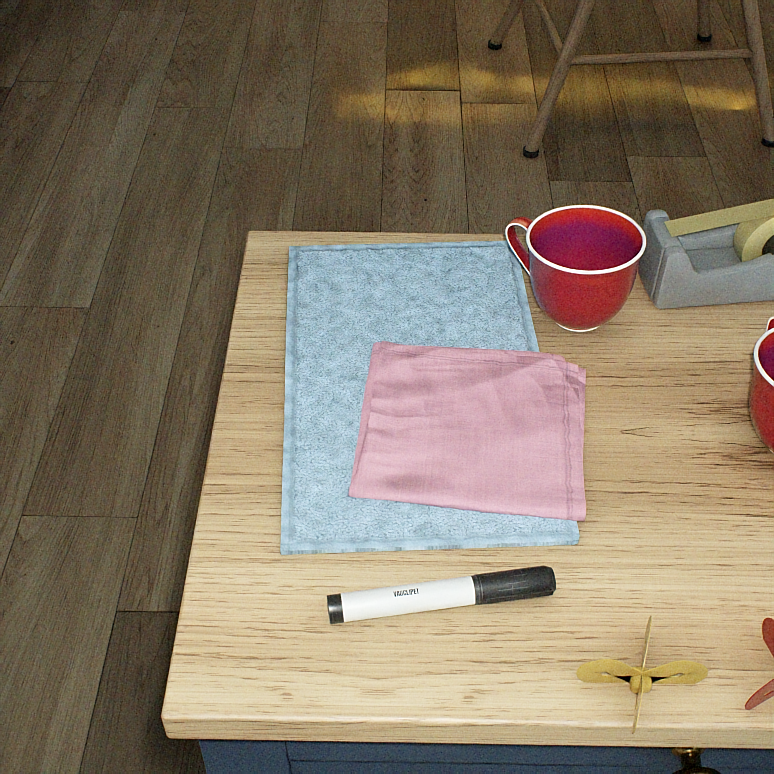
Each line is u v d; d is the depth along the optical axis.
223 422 0.745
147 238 2.294
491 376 0.767
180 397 1.956
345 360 0.785
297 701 0.595
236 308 0.832
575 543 0.672
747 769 0.672
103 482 1.812
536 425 0.733
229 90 2.737
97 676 1.554
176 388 1.973
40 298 2.152
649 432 0.741
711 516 0.689
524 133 2.600
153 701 1.527
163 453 1.860
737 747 0.602
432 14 3.044
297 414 0.745
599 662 0.589
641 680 0.589
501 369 0.772
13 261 2.235
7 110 2.662
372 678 0.606
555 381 0.765
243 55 2.869
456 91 2.742
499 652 0.618
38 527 1.745
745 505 0.696
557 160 2.517
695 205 2.393
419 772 0.682
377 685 0.602
